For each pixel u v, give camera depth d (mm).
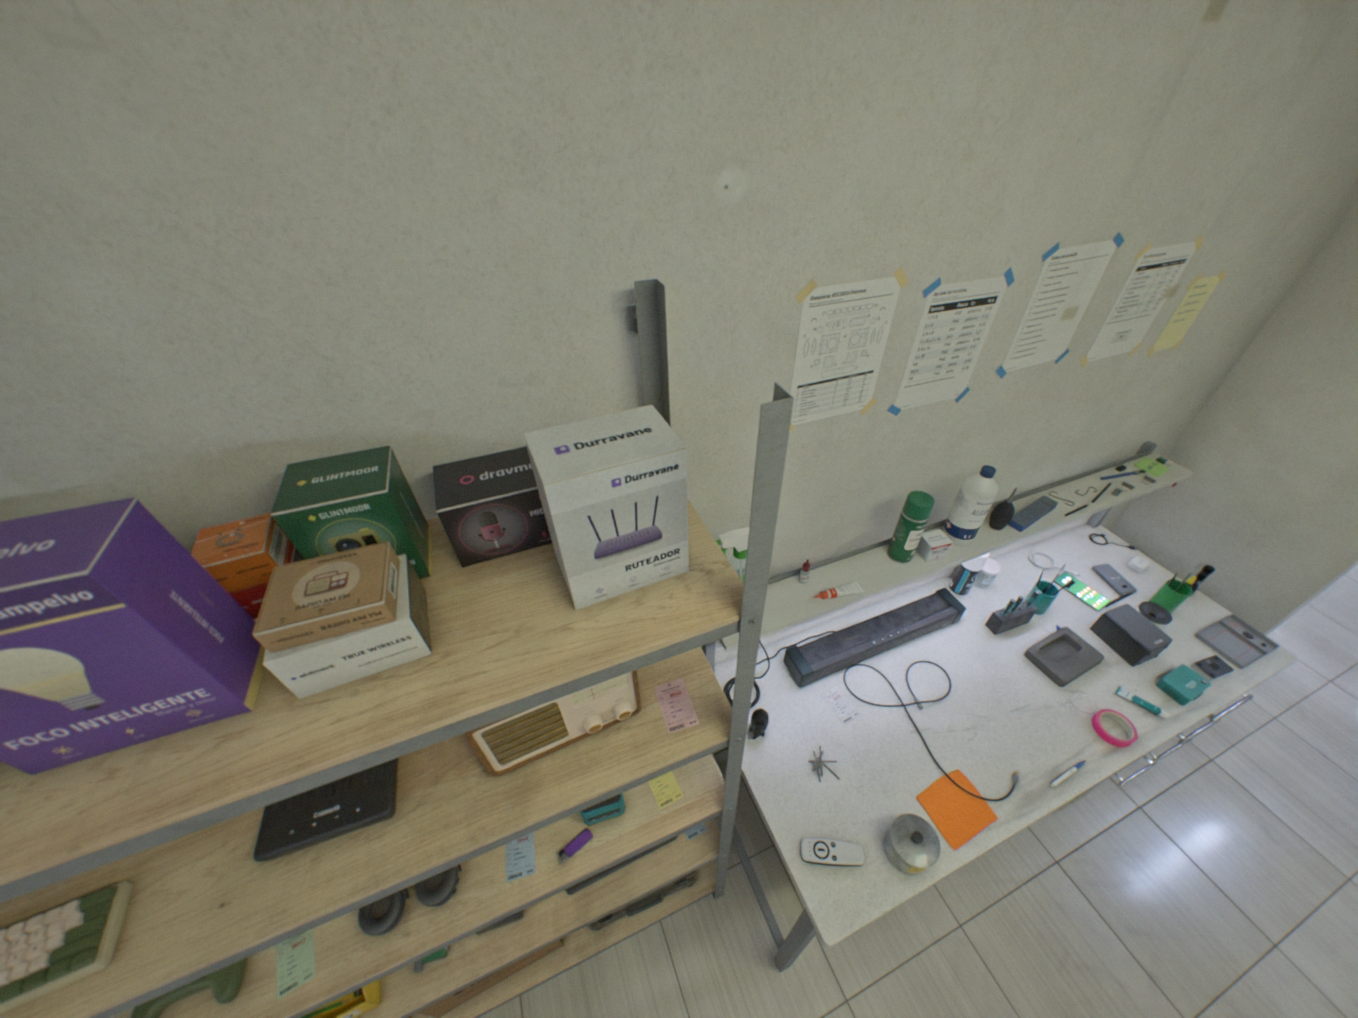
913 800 1239
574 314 757
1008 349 1210
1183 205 1144
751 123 695
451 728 586
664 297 720
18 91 448
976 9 720
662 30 597
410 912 1018
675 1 586
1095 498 1548
